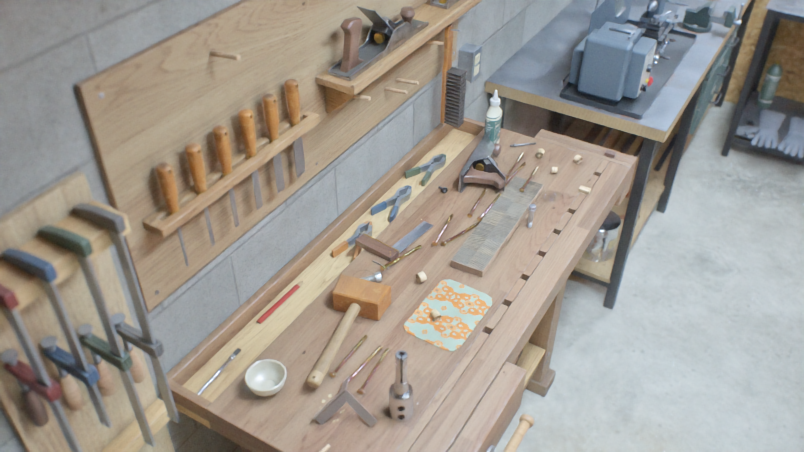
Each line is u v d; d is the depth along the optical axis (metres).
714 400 2.634
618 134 3.716
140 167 1.325
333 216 2.029
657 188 3.366
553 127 3.515
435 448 1.472
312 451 1.464
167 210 1.397
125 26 1.215
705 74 2.794
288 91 1.582
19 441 1.316
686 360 2.776
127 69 1.226
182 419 1.731
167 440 1.672
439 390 1.585
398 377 1.452
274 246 1.823
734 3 3.215
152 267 1.440
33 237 1.173
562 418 2.569
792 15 3.308
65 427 1.233
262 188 1.667
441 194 2.123
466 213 2.056
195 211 1.414
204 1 1.349
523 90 2.597
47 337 1.256
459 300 1.791
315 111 1.748
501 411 1.545
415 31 1.868
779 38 3.944
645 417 2.575
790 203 3.536
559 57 2.796
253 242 1.740
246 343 1.740
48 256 1.139
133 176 1.317
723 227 3.391
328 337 1.697
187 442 1.781
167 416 1.575
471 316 1.750
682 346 2.830
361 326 1.724
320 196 1.933
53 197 1.181
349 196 2.069
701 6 2.985
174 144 1.379
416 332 1.709
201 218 1.518
